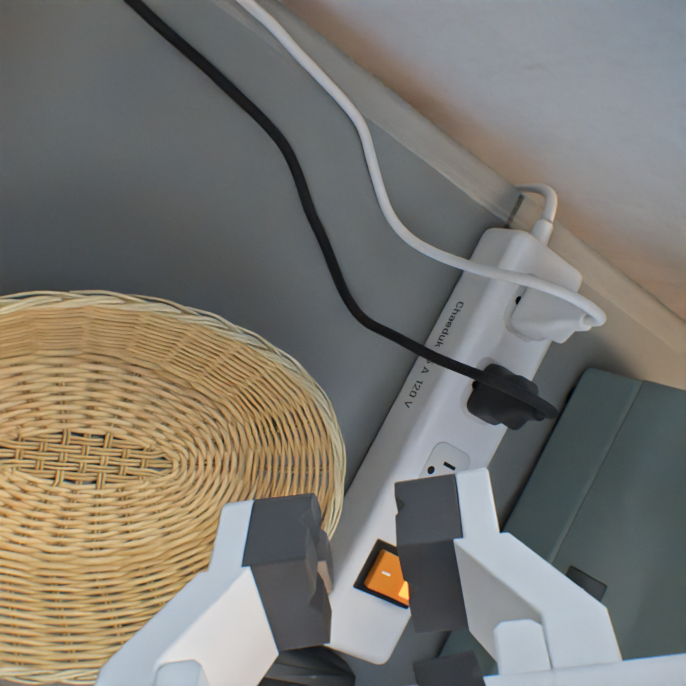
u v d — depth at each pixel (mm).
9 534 404
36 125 384
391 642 471
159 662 113
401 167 468
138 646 116
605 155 479
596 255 541
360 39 495
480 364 466
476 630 130
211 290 432
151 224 413
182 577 430
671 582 425
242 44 419
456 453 468
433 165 477
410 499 133
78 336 389
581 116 449
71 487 413
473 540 123
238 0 411
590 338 549
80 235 400
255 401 431
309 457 430
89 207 399
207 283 431
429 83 505
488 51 433
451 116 535
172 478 435
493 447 480
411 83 518
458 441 468
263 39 423
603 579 457
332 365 469
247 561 128
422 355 438
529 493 525
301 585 129
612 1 344
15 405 396
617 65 386
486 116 509
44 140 386
